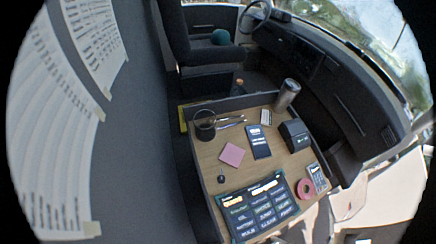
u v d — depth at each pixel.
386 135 0.246
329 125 0.753
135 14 0.322
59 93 0.065
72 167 0.076
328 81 0.597
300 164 0.433
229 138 0.486
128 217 0.150
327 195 1.148
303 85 0.926
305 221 0.990
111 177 0.154
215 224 0.285
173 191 0.515
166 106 0.964
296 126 0.463
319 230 0.884
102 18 0.126
